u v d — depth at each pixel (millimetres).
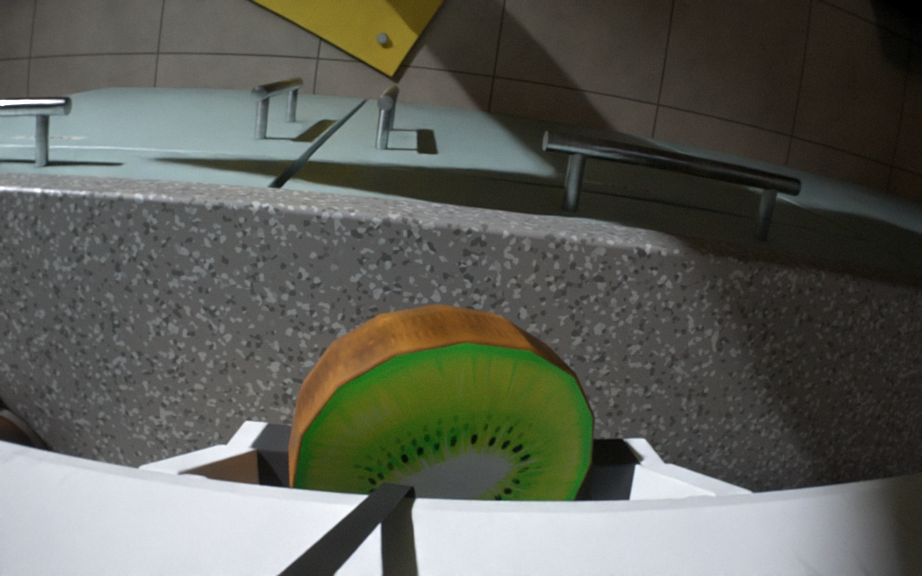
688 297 250
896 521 72
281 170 373
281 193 243
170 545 64
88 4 950
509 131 745
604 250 241
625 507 83
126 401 250
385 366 99
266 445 118
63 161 347
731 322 256
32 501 66
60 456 81
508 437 111
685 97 1103
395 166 427
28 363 240
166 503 73
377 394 100
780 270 249
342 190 340
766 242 375
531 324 249
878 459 296
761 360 264
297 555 66
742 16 1050
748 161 970
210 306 237
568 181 358
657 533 75
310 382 108
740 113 1119
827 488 87
